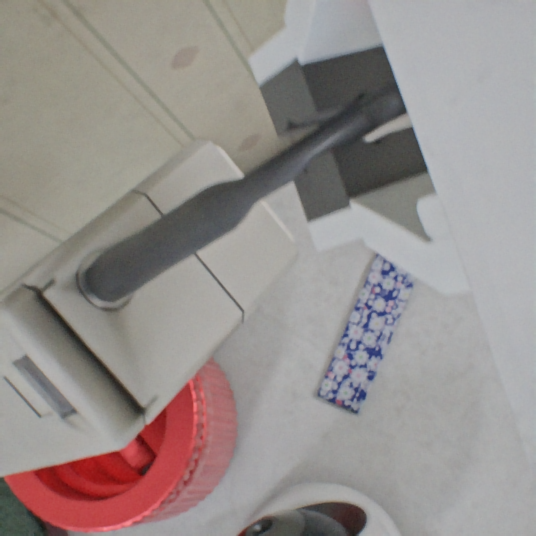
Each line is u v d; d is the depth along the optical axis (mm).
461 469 449
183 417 411
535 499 436
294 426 475
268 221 242
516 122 88
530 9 82
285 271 243
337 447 467
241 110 456
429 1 93
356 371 468
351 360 470
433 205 115
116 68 364
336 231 140
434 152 101
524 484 439
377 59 141
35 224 426
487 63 89
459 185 98
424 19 94
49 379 202
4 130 352
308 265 493
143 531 482
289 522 365
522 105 87
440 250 117
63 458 232
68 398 203
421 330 470
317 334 483
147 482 408
